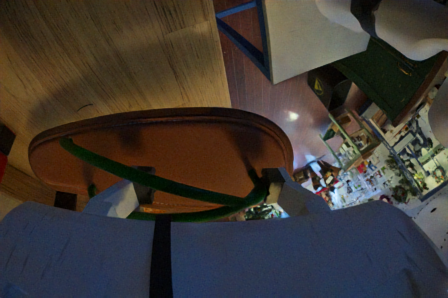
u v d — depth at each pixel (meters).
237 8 0.733
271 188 0.095
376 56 0.790
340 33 0.340
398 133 2.461
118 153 0.108
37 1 0.052
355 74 1.026
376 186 3.365
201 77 0.183
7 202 0.116
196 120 0.114
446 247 0.765
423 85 0.543
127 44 0.123
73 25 0.086
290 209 0.093
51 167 0.103
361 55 0.903
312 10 0.275
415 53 0.142
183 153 0.114
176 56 0.152
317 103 1.963
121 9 0.097
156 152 0.112
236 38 0.537
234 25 0.926
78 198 0.271
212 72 0.182
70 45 0.096
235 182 0.124
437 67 0.420
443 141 0.142
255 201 0.085
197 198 0.072
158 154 0.112
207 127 0.113
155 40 0.131
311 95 1.788
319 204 0.077
